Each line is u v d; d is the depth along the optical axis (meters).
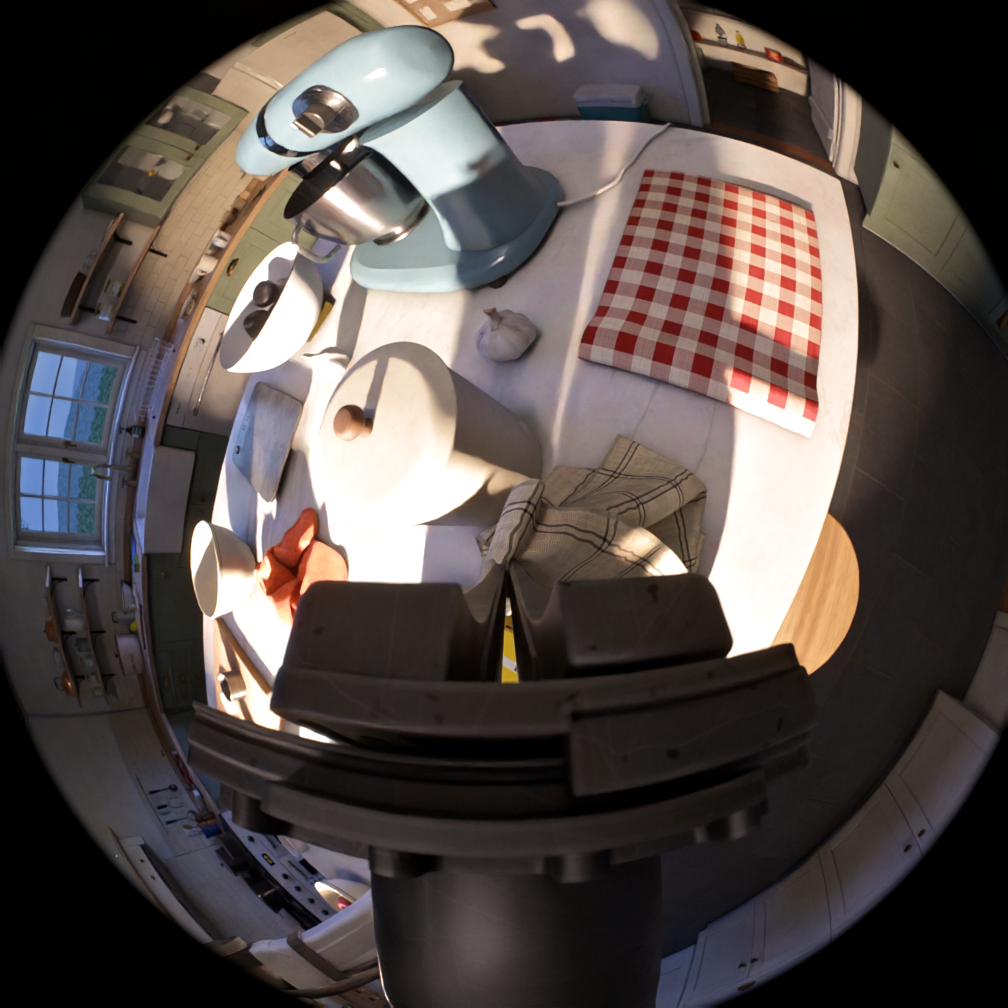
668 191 0.290
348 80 0.095
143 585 1.186
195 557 0.498
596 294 0.330
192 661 1.604
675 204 0.289
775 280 0.249
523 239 0.332
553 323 0.347
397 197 0.308
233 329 0.480
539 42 0.657
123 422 1.165
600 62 0.750
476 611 0.084
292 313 0.409
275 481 0.491
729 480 0.277
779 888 0.570
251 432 0.542
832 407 0.236
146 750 1.182
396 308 0.436
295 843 0.500
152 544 1.215
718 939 0.511
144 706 1.529
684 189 0.282
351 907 0.131
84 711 0.823
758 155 0.237
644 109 0.970
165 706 1.368
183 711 1.525
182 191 0.727
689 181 0.278
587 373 0.331
